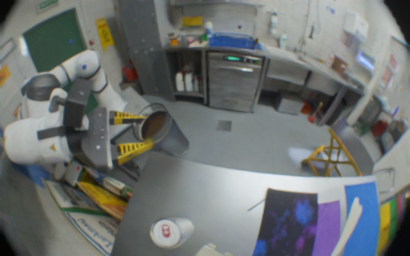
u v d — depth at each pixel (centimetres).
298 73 114.3
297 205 25.7
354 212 15.0
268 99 198.1
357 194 18.8
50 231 15.4
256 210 27.5
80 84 12.7
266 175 33.7
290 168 118.3
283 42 123.2
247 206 28.6
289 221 23.3
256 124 163.6
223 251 21.3
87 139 15.8
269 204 27.9
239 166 127.8
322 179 28.7
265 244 20.7
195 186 33.6
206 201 30.6
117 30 161.1
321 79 104.6
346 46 76.8
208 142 150.1
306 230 19.8
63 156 12.4
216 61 129.6
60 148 11.7
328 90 109.0
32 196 20.7
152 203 30.4
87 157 14.3
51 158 10.8
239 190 31.8
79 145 14.8
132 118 25.1
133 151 19.5
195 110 187.4
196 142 151.1
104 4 104.2
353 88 79.6
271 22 109.5
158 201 30.8
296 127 155.3
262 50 115.9
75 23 81.0
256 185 32.2
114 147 18.0
